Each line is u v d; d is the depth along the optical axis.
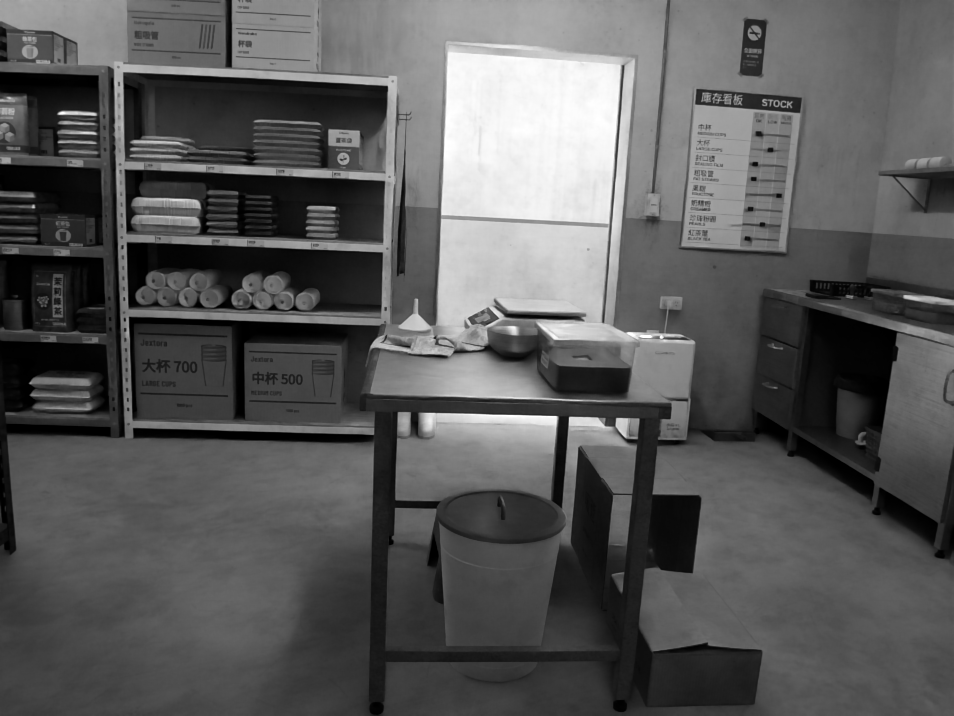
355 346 4.249
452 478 3.475
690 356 4.063
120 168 3.530
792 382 3.994
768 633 2.276
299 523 2.899
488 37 3.992
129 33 3.447
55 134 3.664
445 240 5.564
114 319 3.665
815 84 4.181
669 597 2.111
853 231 4.362
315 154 3.643
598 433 4.312
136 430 3.913
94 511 2.890
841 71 4.179
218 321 3.876
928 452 2.901
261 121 3.587
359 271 4.171
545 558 1.928
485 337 2.261
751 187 4.250
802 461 3.979
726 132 4.179
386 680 1.962
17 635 2.044
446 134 5.420
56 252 3.579
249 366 3.796
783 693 1.980
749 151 4.210
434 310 4.241
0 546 2.552
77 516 2.835
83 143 3.535
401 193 3.721
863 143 4.268
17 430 3.796
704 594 2.168
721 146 4.191
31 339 3.648
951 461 2.774
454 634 1.997
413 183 4.105
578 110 5.464
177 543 2.669
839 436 3.859
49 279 3.646
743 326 4.416
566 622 2.292
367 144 4.046
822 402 4.016
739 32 4.093
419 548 2.744
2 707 1.748
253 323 4.177
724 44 4.099
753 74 4.142
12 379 3.728
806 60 4.152
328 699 1.871
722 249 4.300
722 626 1.994
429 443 3.971
